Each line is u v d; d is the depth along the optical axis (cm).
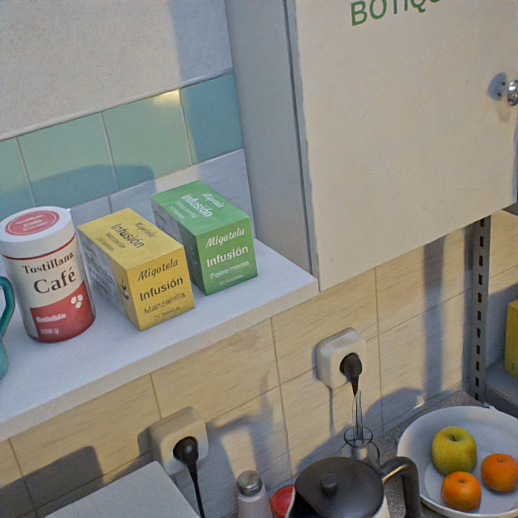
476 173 103.7
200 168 97.7
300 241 95.7
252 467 123.9
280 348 117.3
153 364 74.8
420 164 97.3
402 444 125.8
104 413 104.0
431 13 89.0
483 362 140.0
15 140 83.8
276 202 97.5
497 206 108.8
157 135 92.7
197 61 92.0
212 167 98.6
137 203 94.7
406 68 90.1
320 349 120.7
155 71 89.6
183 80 91.9
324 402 127.5
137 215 84.4
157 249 76.8
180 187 89.6
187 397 110.9
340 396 129.1
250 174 101.1
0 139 82.8
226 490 122.7
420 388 140.4
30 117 83.7
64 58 83.3
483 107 99.6
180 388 109.6
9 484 100.0
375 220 96.7
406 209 99.0
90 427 103.6
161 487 95.4
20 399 70.5
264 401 119.8
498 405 141.2
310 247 94.2
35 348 77.4
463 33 92.9
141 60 88.2
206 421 114.7
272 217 100.0
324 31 82.0
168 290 77.7
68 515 93.3
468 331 141.9
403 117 92.7
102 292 84.6
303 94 83.6
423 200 100.1
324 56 83.2
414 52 89.8
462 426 131.2
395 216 98.4
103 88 87.0
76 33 83.0
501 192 108.1
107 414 104.3
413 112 93.3
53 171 87.4
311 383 124.1
